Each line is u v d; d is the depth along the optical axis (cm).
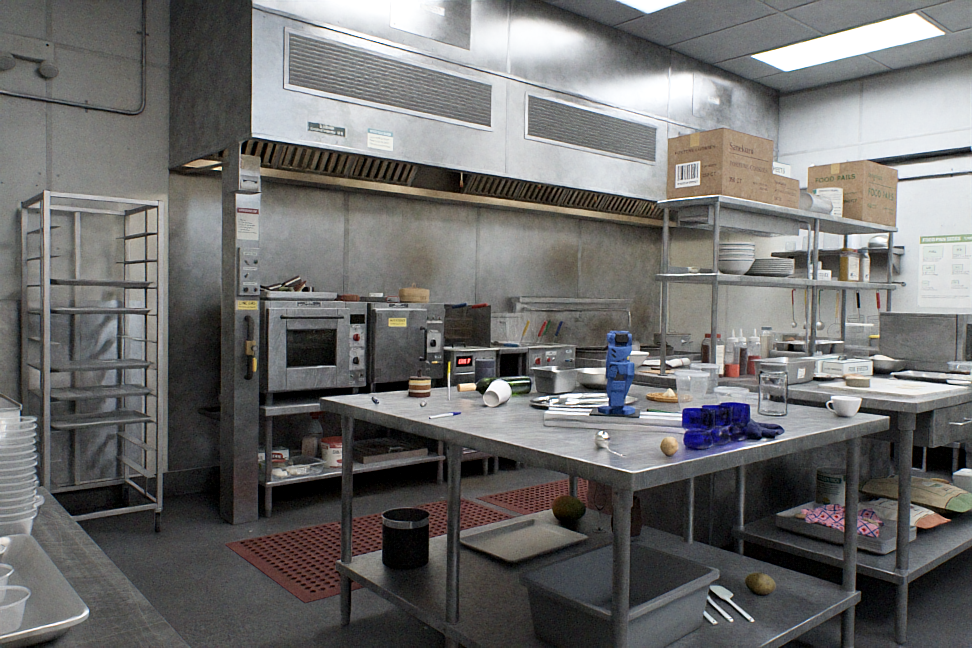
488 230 612.9
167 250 450.1
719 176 324.0
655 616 207.0
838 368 345.2
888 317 387.5
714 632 225.1
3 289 396.6
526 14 464.4
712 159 326.8
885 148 610.1
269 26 357.2
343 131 384.6
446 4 423.9
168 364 452.2
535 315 638.9
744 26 513.5
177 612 288.9
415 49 410.8
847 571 258.2
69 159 414.7
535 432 214.1
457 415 242.9
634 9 484.7
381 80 396.9
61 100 408.9
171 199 450.2
